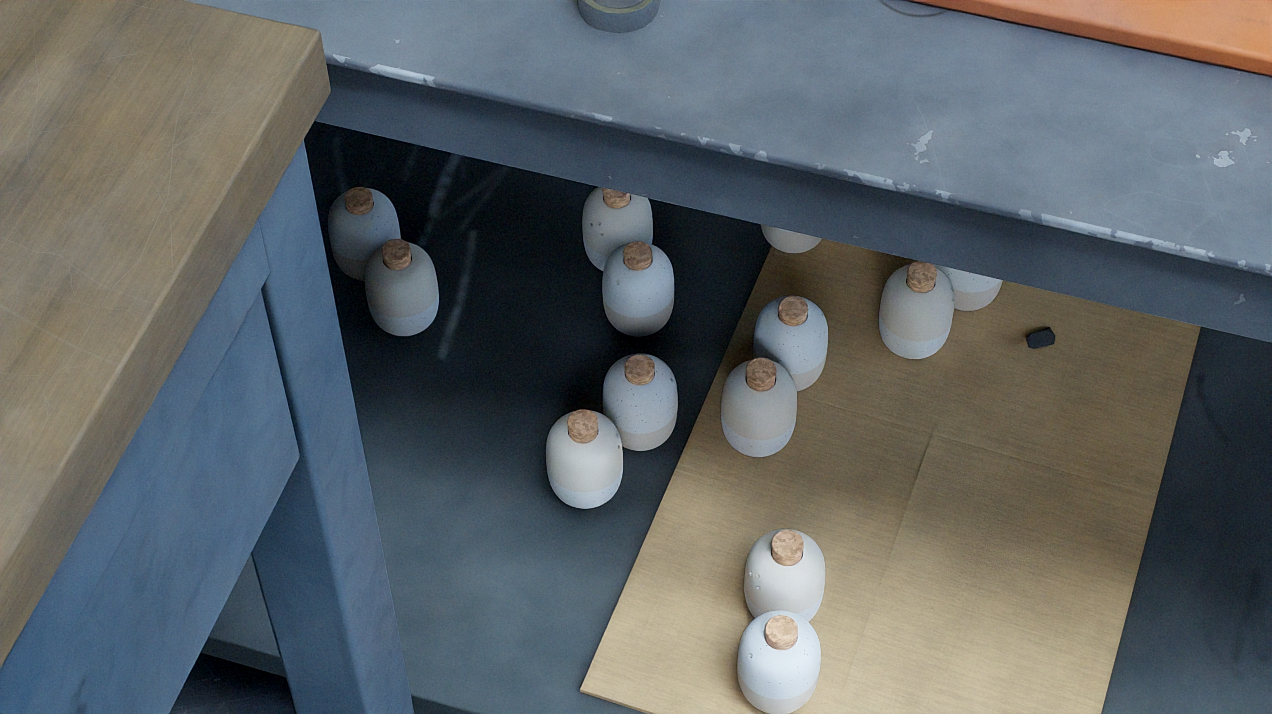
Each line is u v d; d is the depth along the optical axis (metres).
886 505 1.524
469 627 1.469
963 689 1.431
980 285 1.596
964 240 0.914
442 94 0.946
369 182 1.730
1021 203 0.879
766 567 1.410
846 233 0.934
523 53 0.937
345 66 0.938
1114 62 0.931
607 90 0.922
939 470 1.543
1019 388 1.589
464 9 0.954
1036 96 0.918
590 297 1.652
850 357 1.608
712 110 0.914
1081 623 1.462
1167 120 0.908
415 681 1.443
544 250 1.683
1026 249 0.906
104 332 0.737
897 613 1.468
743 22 0.948
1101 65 0.930
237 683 1.669
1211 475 1.544
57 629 0.749
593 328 1.633
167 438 0.803
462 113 0.952
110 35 0.830
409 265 1.579
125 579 0.804
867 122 0.909
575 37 0.943
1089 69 0.928
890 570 1.490
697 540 1.507
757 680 1.378
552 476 1.502
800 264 1.666
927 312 1.553
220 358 0.835
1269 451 1.557
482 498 1.536
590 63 0.932
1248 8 0.934
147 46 0.826
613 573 1.495
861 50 0.936
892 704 1.424
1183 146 0.899
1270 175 0.888
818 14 0.951
